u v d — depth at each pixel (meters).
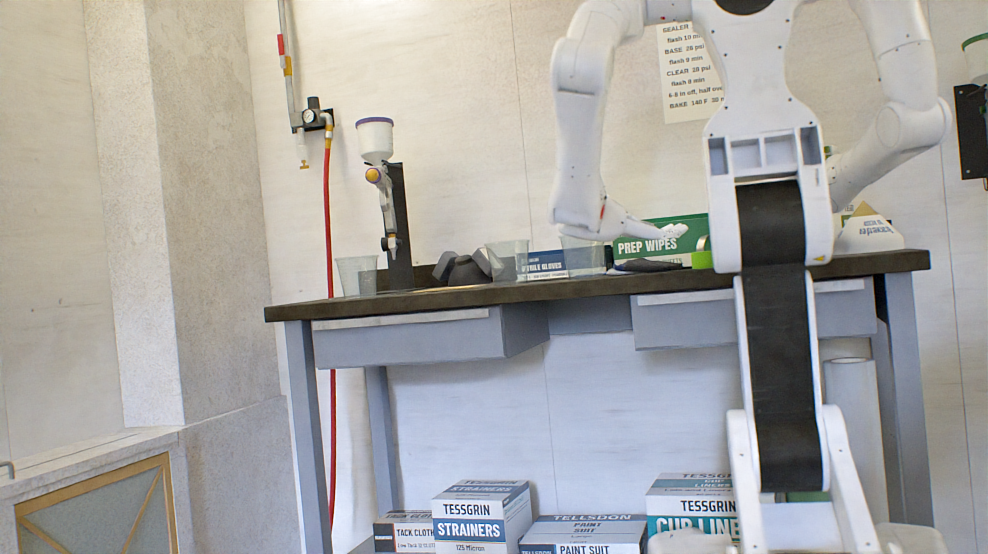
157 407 2.378
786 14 1.553
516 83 2.537
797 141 1.513
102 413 2.345
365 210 2.700
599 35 1.437
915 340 1.764
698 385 2.409
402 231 2.507
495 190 2.568
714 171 1.657
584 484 2.519
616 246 2.278
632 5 1.560
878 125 1.549
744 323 1.580
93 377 2.326
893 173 2.238
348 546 2.762
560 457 2.538
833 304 1.816
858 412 1.949
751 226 1.508
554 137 2.508
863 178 1.668
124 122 2.376
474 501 2.234
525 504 2.354
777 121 1.540
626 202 2.451
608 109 2.457
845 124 2.269
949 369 2.216
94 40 2.396
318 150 2.742
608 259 2.358
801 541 1.502
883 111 1.527
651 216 2.431
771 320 1.562
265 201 2.808
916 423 1.769
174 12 2.465
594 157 1.534
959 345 2.207
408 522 2.371
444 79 2.604
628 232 1.753
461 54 2.585
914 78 1.476
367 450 2.729
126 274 2.393
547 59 2.506
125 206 2.385
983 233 2.180
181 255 2.401
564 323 2.437
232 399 2.565
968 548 2.218
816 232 1.488
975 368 2.197
